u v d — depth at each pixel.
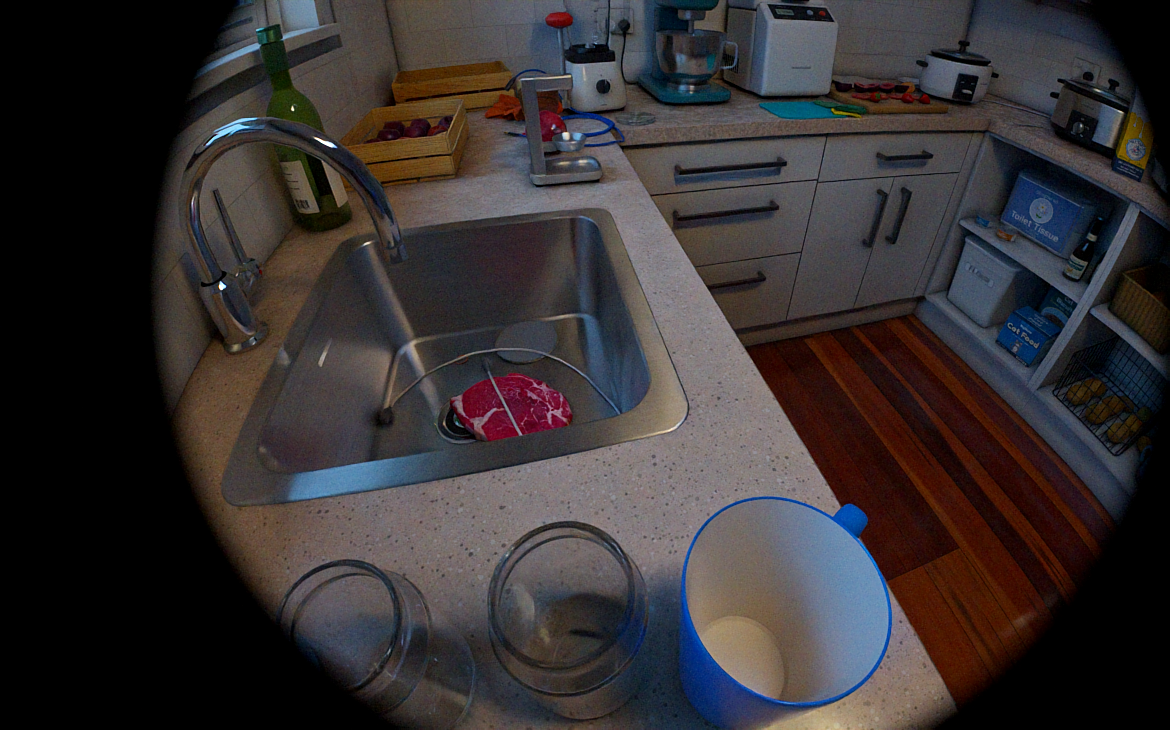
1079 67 1.363
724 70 1.581
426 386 0.643
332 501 0.307
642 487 0.332
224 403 0.371
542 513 0.312
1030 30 1.525
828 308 1.705
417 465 0.336
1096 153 1.160
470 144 0.983
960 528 1.163
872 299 1.750
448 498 0.317
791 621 0.234
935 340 1.823
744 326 1.632
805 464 0.349
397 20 1.270
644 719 0.213
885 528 1.175
